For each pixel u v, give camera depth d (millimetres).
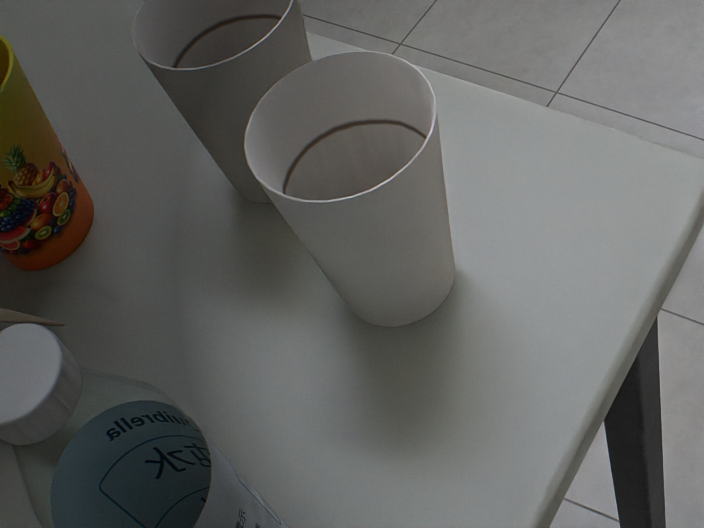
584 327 537
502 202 579
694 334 1433
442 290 534
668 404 1375
